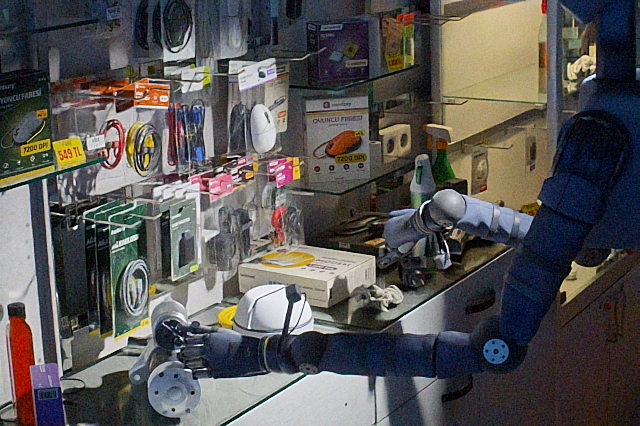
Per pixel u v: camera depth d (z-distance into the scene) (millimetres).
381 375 2068
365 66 3045
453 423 2971
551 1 3362
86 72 2464
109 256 2447
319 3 3162
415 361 2038
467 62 3761
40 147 2133
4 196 2296
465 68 3752
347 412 2546
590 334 3766
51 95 2344
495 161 3979
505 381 3218
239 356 2115
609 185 1946
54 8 2376
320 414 2457
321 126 3030
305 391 2404
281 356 2099
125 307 2427
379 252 2999
